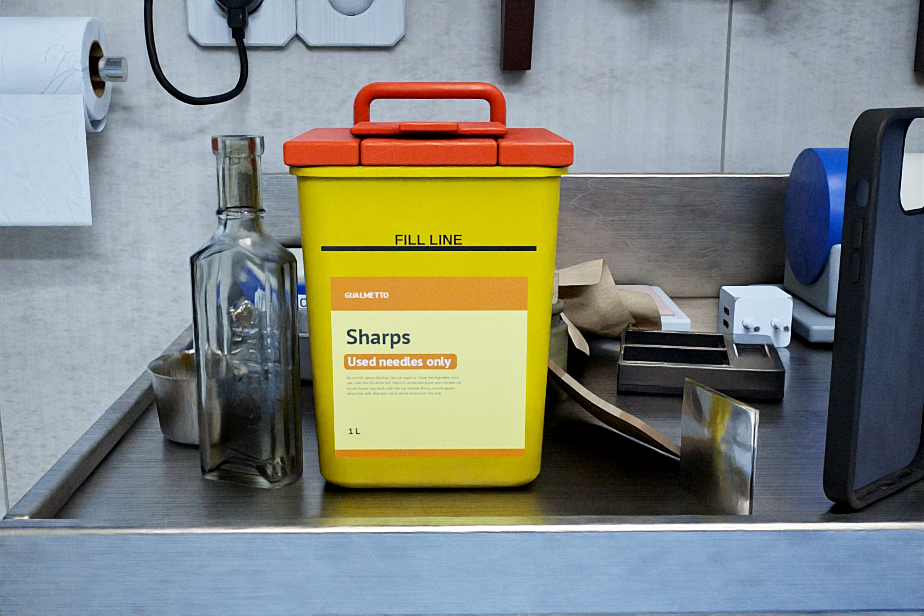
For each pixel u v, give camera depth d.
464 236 0.443
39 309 0.895
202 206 0.879
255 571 0.410
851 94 0.871
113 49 0.851
